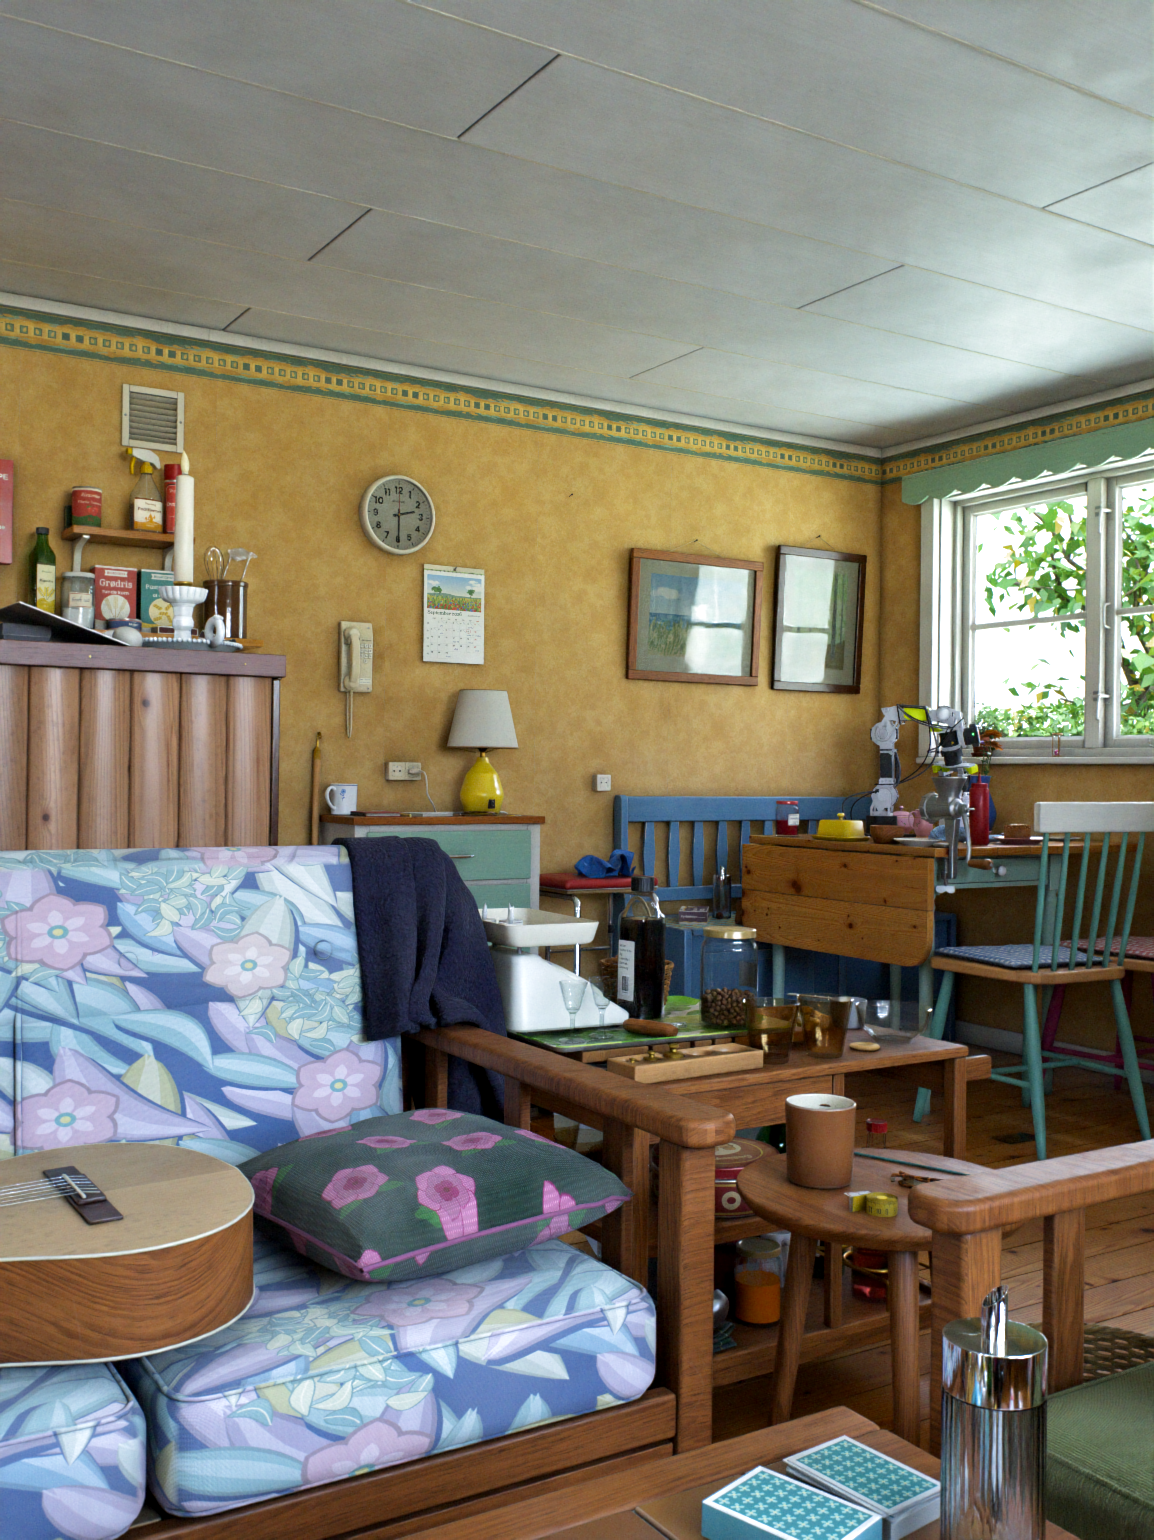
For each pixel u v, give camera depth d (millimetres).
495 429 4512
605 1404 1394
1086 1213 3043
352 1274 1342
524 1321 1352
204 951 1808
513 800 4550
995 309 3760
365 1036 1920
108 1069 1736
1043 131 2722
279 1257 1492
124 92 2613
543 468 4607
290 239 3326
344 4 2301
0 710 1884
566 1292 1401
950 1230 1213
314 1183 1436
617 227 3229
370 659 4255
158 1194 1352
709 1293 1463
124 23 2369
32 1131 1685
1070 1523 1117
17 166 2940
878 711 5392
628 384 4531
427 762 4388
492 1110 2058
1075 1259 1323
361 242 3340
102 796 1954
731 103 2625
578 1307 1386
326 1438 1229
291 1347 1260
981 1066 2231
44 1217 1287
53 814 1920
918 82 2536
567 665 4657
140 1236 1236
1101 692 4624
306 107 2663
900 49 2422
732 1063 1988
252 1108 1824
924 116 2666
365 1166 1443
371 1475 1273
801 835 4541
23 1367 1198
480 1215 1409
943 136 2749
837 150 2814
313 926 1893
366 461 4278
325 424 4209
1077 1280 1325
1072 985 4616
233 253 3422
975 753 4951
